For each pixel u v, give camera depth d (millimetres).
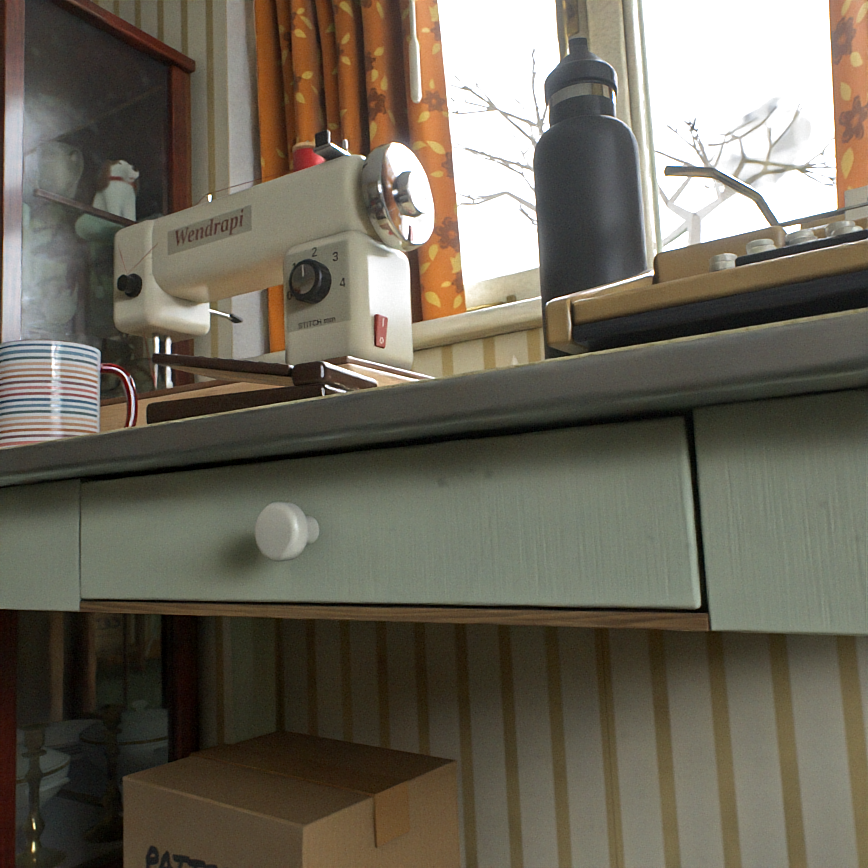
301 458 498
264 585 506
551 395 361
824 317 306
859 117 909
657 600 372
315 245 752
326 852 704
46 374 671
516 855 999
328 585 478
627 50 1153
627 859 925
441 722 1070
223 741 1285
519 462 416
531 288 1215
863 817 801
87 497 611
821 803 822
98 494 604
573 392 356
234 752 919
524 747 1003
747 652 870
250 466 520
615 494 387
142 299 873
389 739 1113
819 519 340
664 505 373
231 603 529
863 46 897
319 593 482
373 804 753
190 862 777
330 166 758
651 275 477
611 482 388
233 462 550
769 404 354
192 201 1416
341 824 720
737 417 360
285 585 497
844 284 310
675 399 345
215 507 535
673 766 904
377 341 732
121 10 1570
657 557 374
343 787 778
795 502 345
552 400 361
